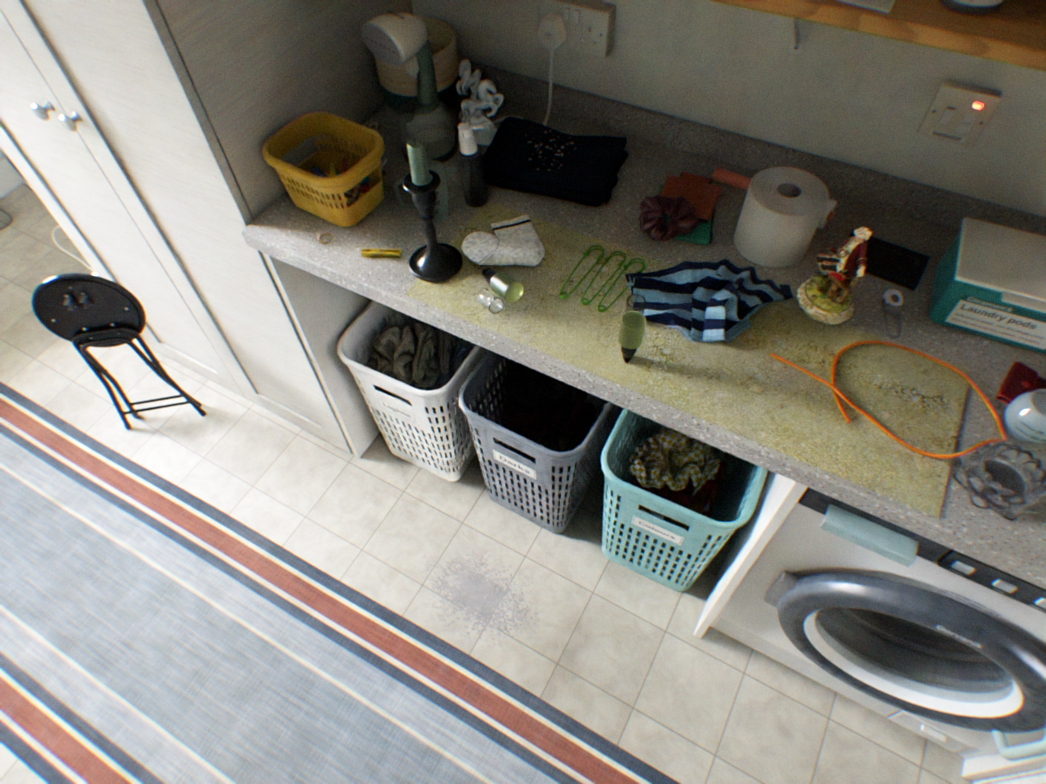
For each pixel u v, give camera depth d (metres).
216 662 1.673
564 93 1.398
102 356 2.279
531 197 1.290
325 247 1.232
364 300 1.699
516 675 1.630
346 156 1.305
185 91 1.061
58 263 2.559
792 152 1.242
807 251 1.174
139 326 1.840
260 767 1.535
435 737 1.555
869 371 1.018
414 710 1.591
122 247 1.729
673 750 1.523
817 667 1.518
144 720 1.602
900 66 1.065
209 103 1.105
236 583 1.790
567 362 1.052
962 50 0.779
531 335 1.087
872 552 1.082
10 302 2.448
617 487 1.405
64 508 1.943
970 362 1.022
